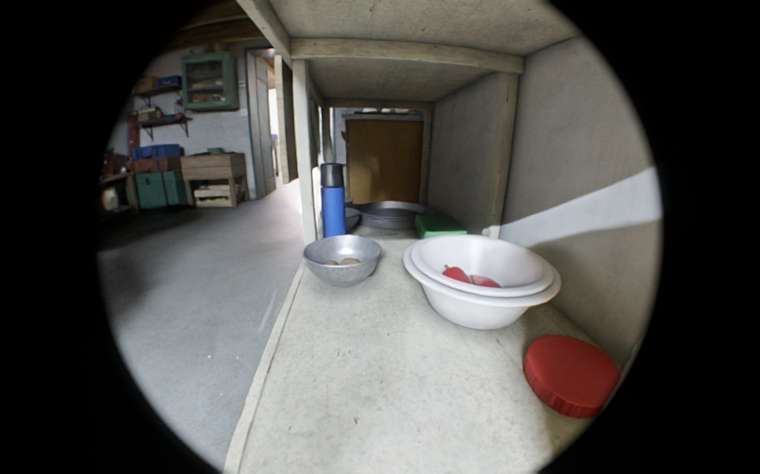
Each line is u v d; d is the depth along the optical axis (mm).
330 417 285
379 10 385
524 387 319
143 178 2589
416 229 918
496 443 249
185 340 861
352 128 1377
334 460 236
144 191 2637
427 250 555
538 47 477
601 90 358
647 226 301
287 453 239
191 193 2835
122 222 2344
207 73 2567
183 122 2947
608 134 360
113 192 2317
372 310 494
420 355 385
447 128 1081
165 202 2713
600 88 359
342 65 686
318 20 416
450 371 354
